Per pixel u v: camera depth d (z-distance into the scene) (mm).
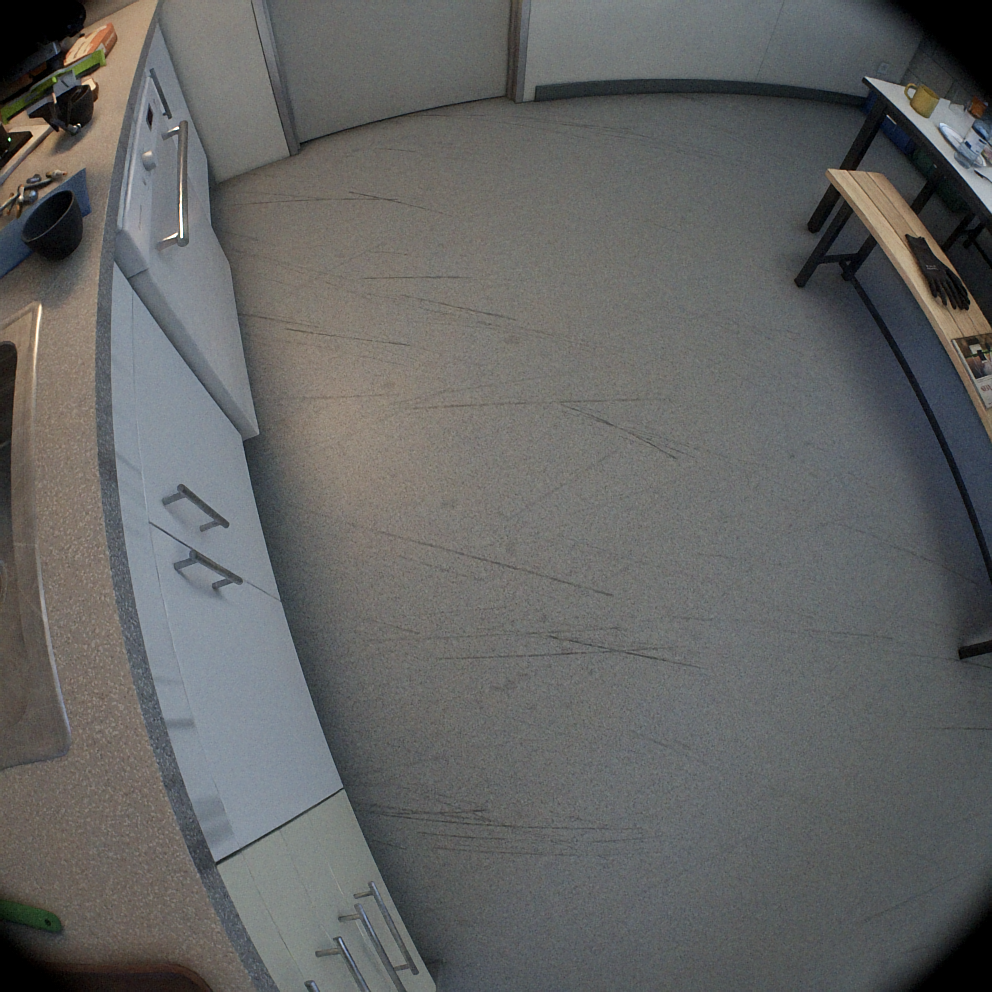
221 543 928
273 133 1699
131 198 703
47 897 341
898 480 1487
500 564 1390
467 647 1330
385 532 1407
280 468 1452
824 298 1686
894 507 1459
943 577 1394
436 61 1699
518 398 1523
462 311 1605
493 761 1250
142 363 762
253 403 1507
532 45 1678
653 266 1681
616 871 1166
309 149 1847
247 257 1671
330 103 1728
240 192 1776
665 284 1660
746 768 1242
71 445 485
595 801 1223
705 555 1406
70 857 361
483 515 1426
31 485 468
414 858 1172
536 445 1484
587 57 1786
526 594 1370
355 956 667
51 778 384
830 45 1773
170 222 937
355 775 1230
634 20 1624
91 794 385
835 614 1362
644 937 1106
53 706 403
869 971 1006
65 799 380
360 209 1734
